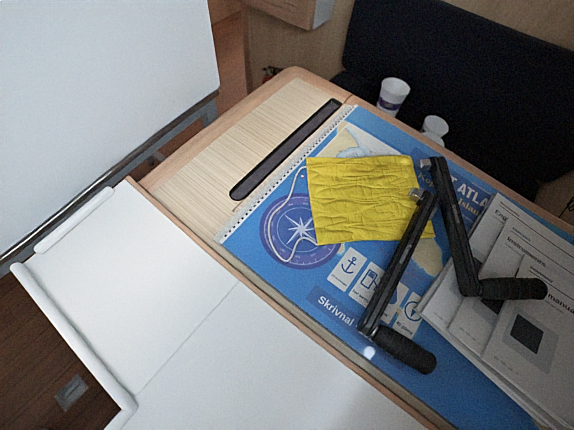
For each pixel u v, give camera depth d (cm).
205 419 34.8
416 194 49.9
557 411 34.7
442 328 40.3
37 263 43.0
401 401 36.9
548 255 46.0
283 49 129.8
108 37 38.7
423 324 42.5
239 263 47.7
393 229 49.6
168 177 54.7
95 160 49.5
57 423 102.5
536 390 35.7
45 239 43.1
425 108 98.9
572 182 78.0
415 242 44.7
